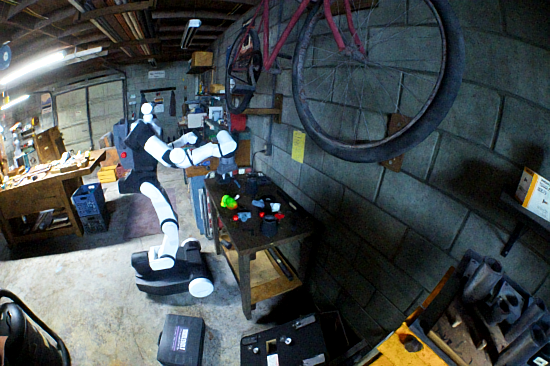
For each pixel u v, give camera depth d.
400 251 0.808
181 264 1.638
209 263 1.912
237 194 1.544
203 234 2.291
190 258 1.692
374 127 0.840
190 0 1.512
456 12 0.351
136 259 1.381
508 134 0.354
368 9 0.662
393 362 0.187
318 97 1.120
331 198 1.182
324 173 1.209
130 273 1.599
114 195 2.806
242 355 1.120
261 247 1.076
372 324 0.977
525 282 0.299
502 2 0.171
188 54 4.226
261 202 1.397
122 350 0.929
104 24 0.947
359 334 1.076
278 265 1.664
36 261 1.221
